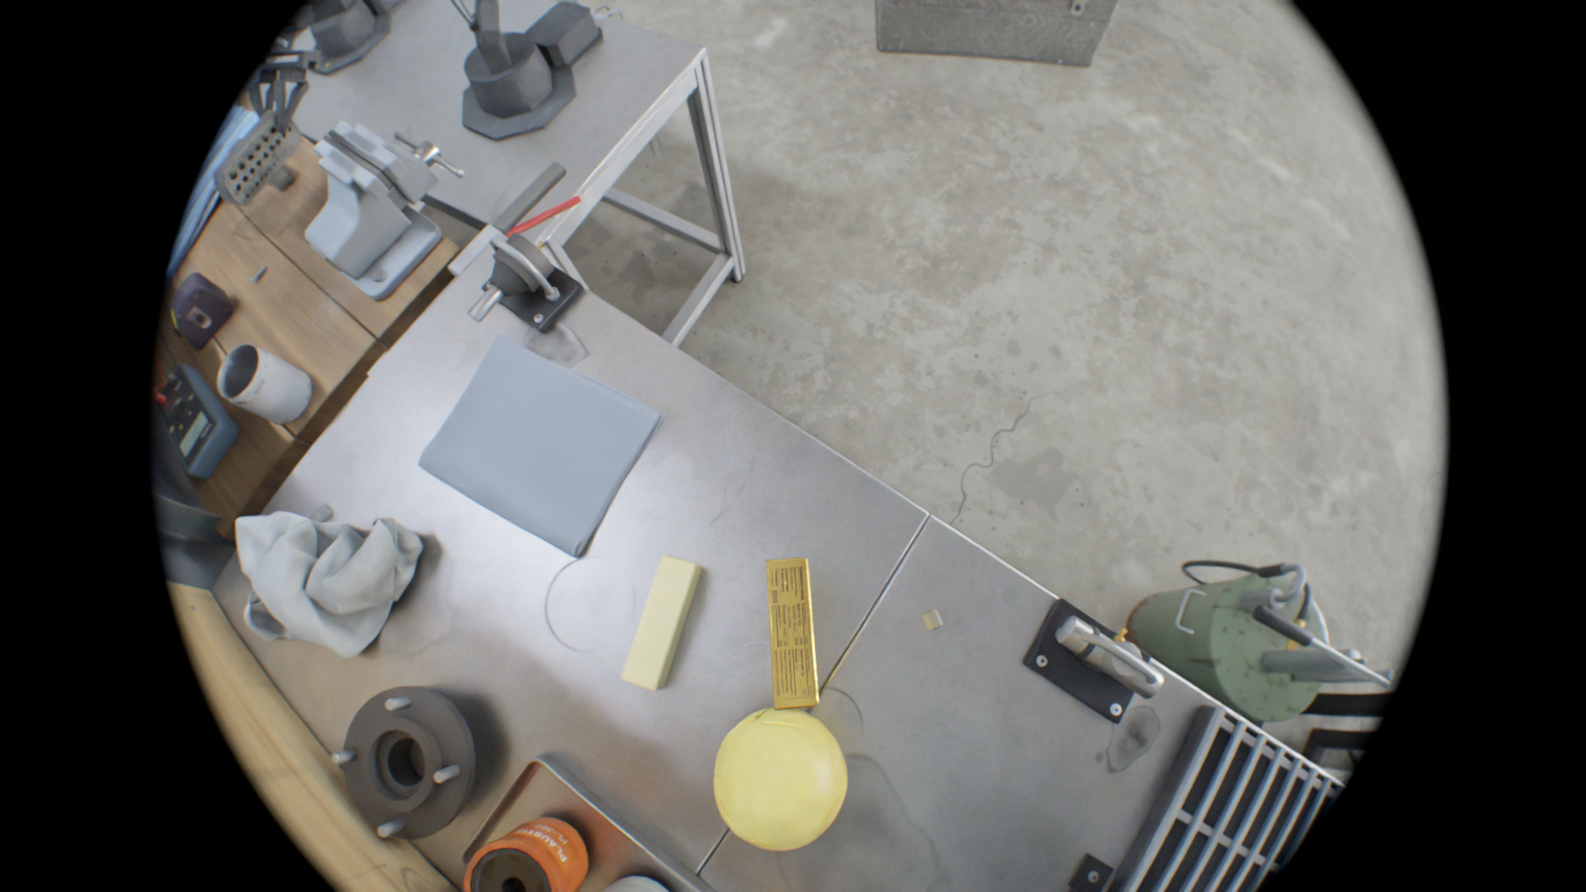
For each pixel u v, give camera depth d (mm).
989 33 1803
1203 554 1344
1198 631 1004
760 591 522
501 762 476
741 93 1850
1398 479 1387
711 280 1455
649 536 540
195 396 614
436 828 422
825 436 1461
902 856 449
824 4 2000
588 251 1656
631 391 588
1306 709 1038
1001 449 1441
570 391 584
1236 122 1810
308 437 652
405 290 694
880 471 1429
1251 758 437
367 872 375
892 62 1890
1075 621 458
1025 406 1477
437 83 939
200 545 627
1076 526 1375
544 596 523
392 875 395
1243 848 416
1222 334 1538
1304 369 1500
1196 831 419
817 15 1979
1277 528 1358
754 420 576
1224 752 444
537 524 531
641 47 946
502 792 468
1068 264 1615
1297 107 1853
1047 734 477
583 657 505
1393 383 1483
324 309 690
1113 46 1927
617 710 491
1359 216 1687
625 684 498
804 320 1569
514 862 379
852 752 477
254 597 496
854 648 505
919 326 1557
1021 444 1445
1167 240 1642
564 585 526
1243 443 1434
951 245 1640
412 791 436
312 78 976
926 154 1751
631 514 547
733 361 1533
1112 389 1489
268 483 625
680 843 455
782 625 453
